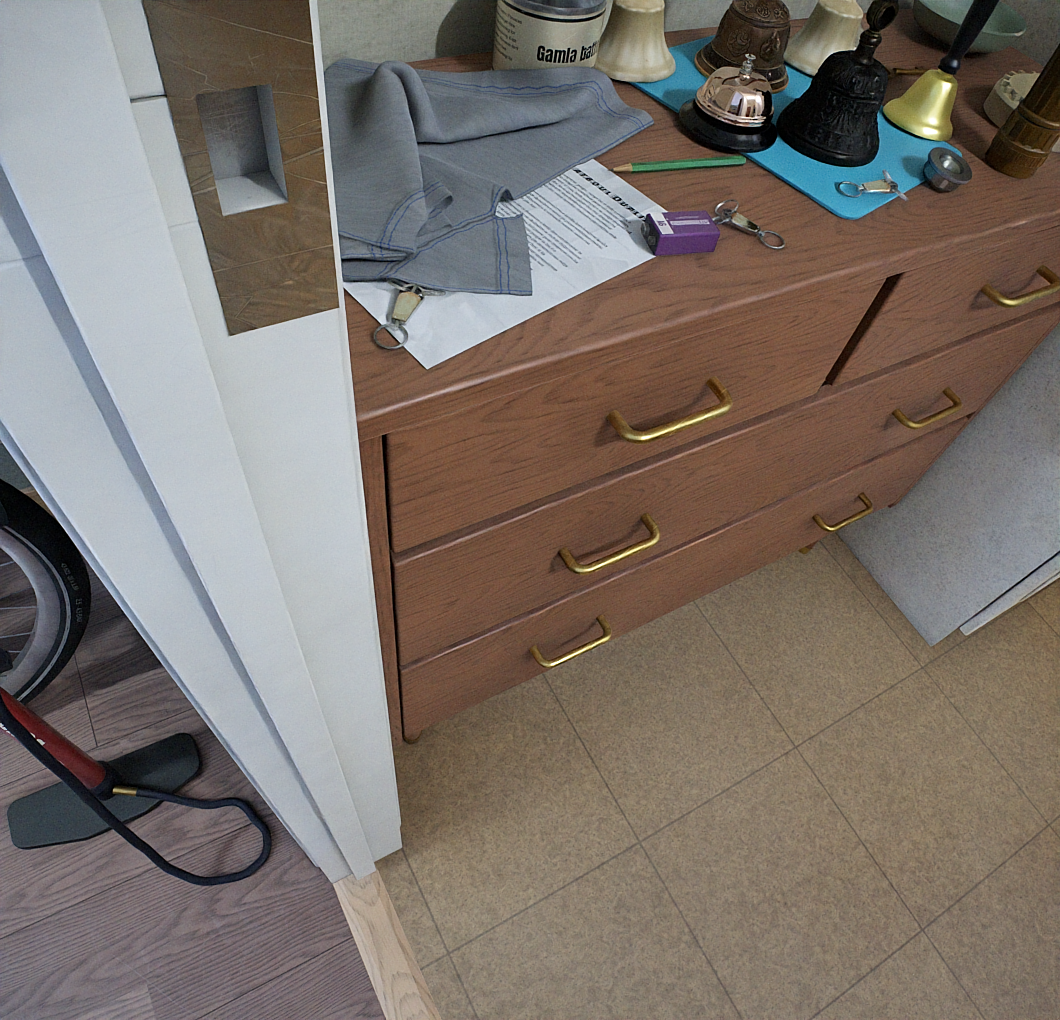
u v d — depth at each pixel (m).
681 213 0.504
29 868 0.937
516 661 0.861
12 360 0.192
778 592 1.315
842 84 0.565
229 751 0.535
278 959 0.917
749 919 1.008
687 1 0.721
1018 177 0.637
